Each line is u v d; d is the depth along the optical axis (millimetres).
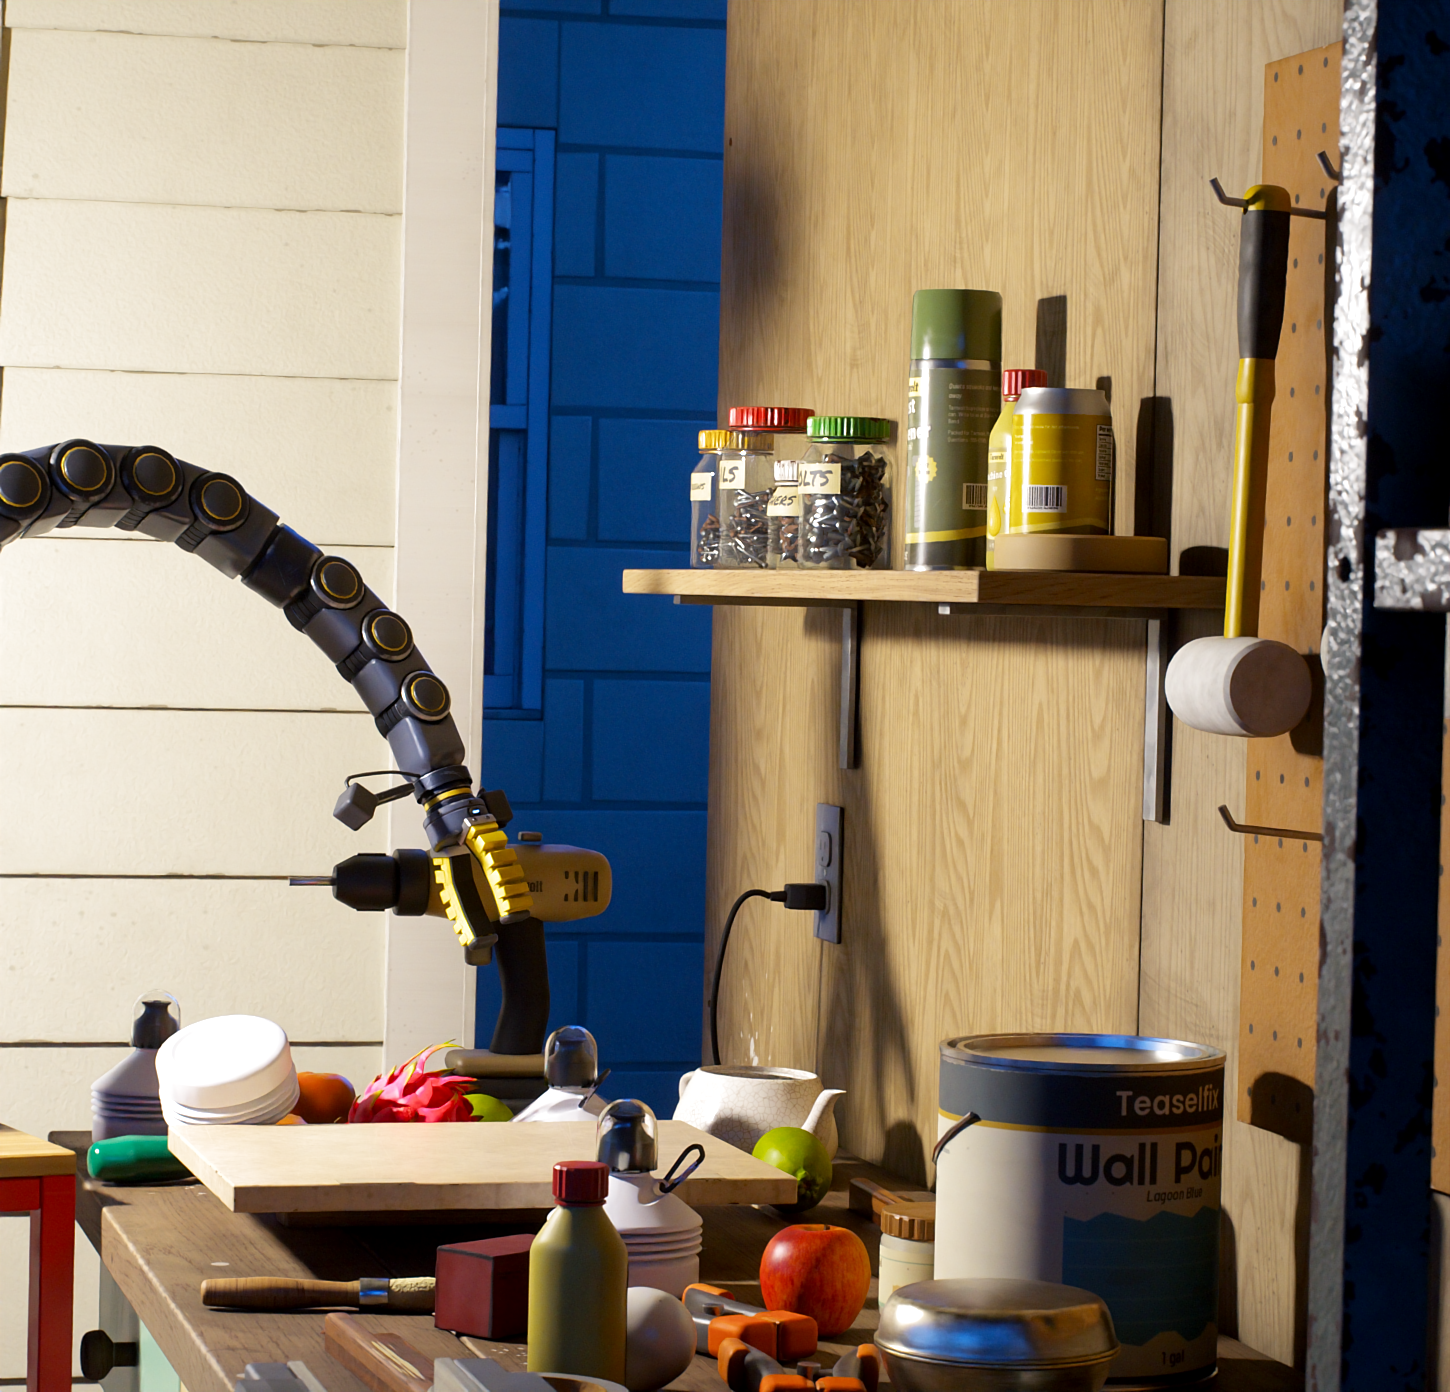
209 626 3793
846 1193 3163
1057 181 2962
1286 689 2368
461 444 3838
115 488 3135
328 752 3824
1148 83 2785
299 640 3813
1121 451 2823
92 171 3754
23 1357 3764
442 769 3180
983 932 3093
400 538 3826
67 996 3767
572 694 6353
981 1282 2211
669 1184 2763
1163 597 2593
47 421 3754
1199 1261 2394
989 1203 2383
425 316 3827
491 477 6471
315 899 3825
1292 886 2448
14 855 3751
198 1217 2959
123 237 3767
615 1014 6381
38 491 3096
